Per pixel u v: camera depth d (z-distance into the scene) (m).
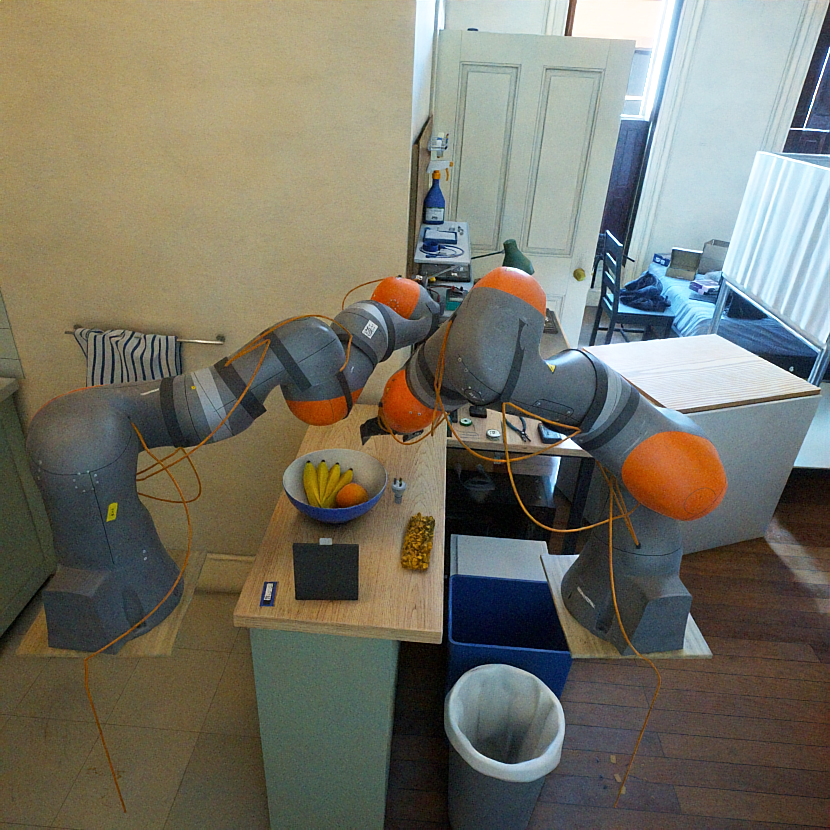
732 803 1.844
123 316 1.943
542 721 1.644
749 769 1.938
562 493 3.167
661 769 1.924
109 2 1.540
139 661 2.171
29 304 1.944
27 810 1.729
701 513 1.031
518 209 3.140
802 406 2.566
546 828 1.757
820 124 4.932
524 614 1.977
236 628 2.317
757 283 3.286
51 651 1.120
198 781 1.822
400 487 1.537
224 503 2.276
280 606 1.254
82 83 1.632
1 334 1.999
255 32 1.552
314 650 1.312
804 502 3.201
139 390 1.086
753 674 2.251
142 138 1.688
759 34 4.540
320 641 1.297
